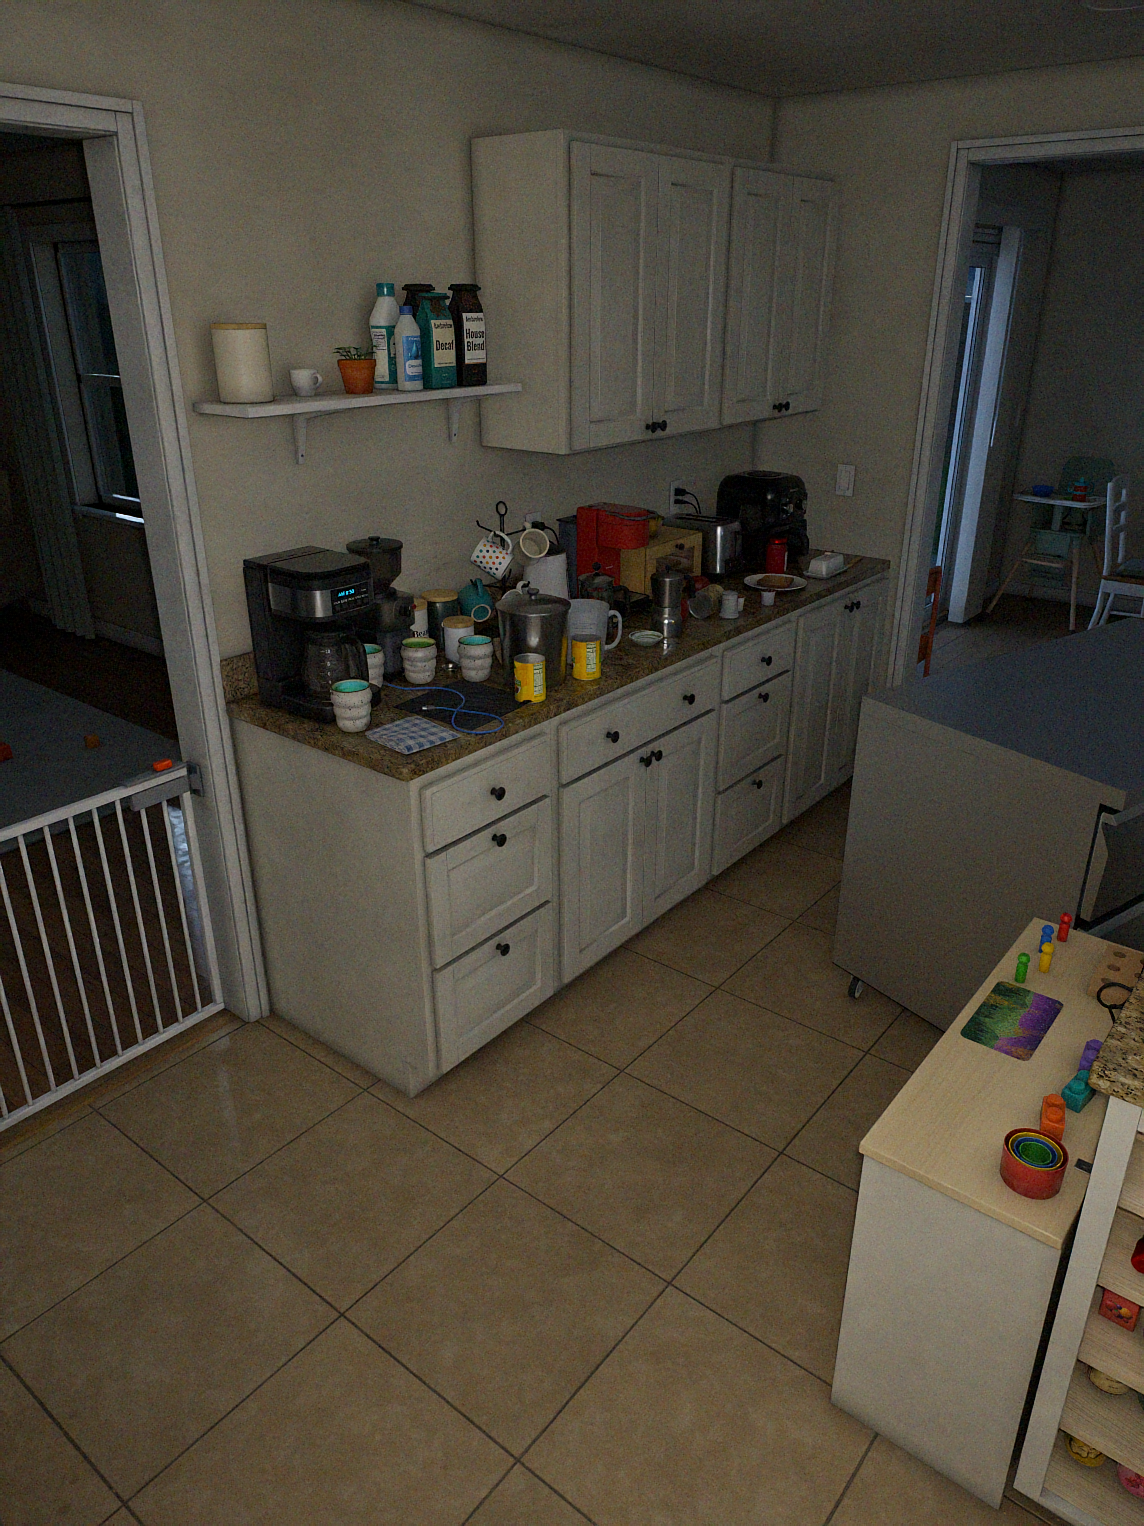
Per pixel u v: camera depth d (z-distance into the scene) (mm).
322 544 2723
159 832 3964
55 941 3299
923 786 2628
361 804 2398
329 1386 1957
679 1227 2288
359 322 2642
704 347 3248
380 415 2764
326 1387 1955
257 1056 2801
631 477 3668
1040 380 6563
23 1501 1771
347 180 2517
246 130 2294
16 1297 2130
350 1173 2429
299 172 2415
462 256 2845
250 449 2494
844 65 3223
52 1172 2433
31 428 5740
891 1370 1808
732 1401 1930
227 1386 1957
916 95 3494
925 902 2709
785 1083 2704
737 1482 1799
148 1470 1818
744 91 3623
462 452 3022
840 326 3885
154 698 5269
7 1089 2687
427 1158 2471
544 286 2763
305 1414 1908
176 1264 2202
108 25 2031
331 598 2355
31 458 5875
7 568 6008
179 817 4077
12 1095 2667
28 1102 2531
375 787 2345
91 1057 2800
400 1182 2405
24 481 5985
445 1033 2540
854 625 3825
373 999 2624
